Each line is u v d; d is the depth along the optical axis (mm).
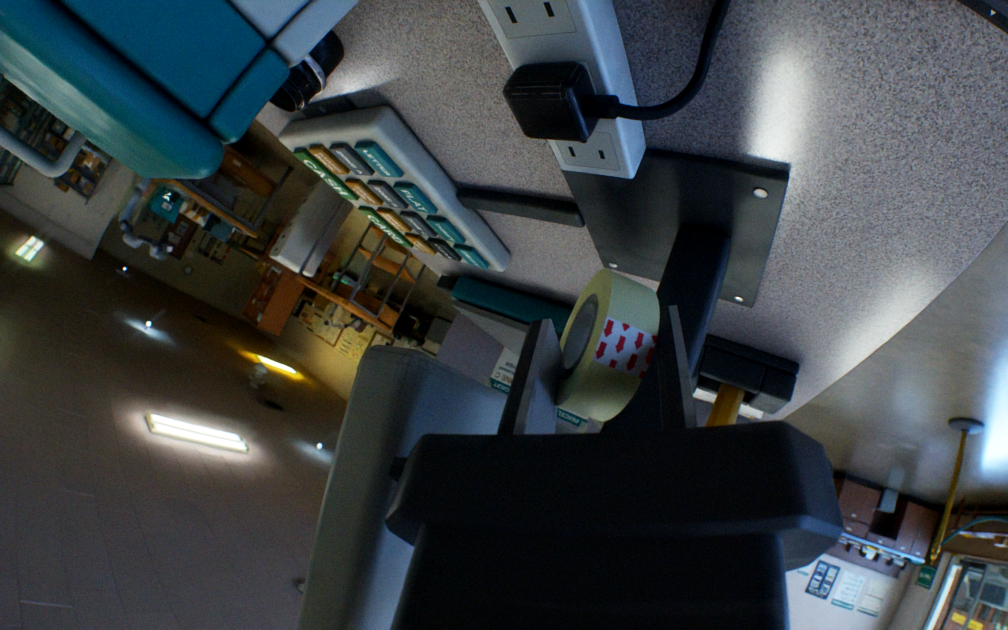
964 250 143
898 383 1886
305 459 4794
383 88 285
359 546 120
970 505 3088
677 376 108
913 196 144
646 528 70
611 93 170
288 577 2360
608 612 62
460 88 253
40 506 1163
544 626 63
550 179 318
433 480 92
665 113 145
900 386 1900
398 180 379
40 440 1560
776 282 291
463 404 167
